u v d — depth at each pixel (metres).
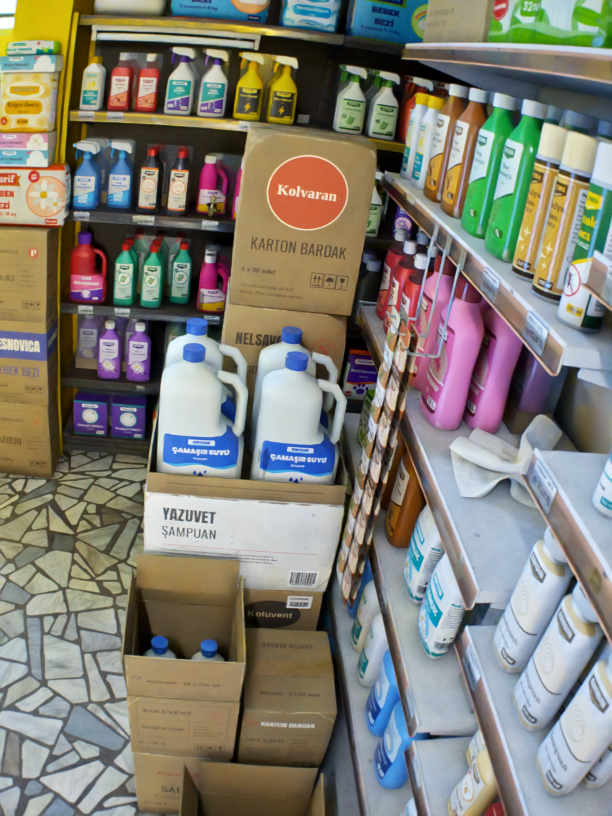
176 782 1.473
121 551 2.508
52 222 2.357
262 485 1.446
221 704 1.323
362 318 1.751
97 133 2.675
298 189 1.445
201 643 1.485
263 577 1.566
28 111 2.148
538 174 0.857
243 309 1.570
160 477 1.416
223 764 1.397
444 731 1.056
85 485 2.827
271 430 1.404
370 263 2.754
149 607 1.554
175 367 1.374
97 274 2.682
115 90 2.341
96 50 2.486
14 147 2.200
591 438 1.243
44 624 2.111
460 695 1.095
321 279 1.548
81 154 2.503
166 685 1.277
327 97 2.674
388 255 1.670
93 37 2.196
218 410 1.389
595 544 0.613
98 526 2.611
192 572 1.514
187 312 2.754
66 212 2.380
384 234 2.753
